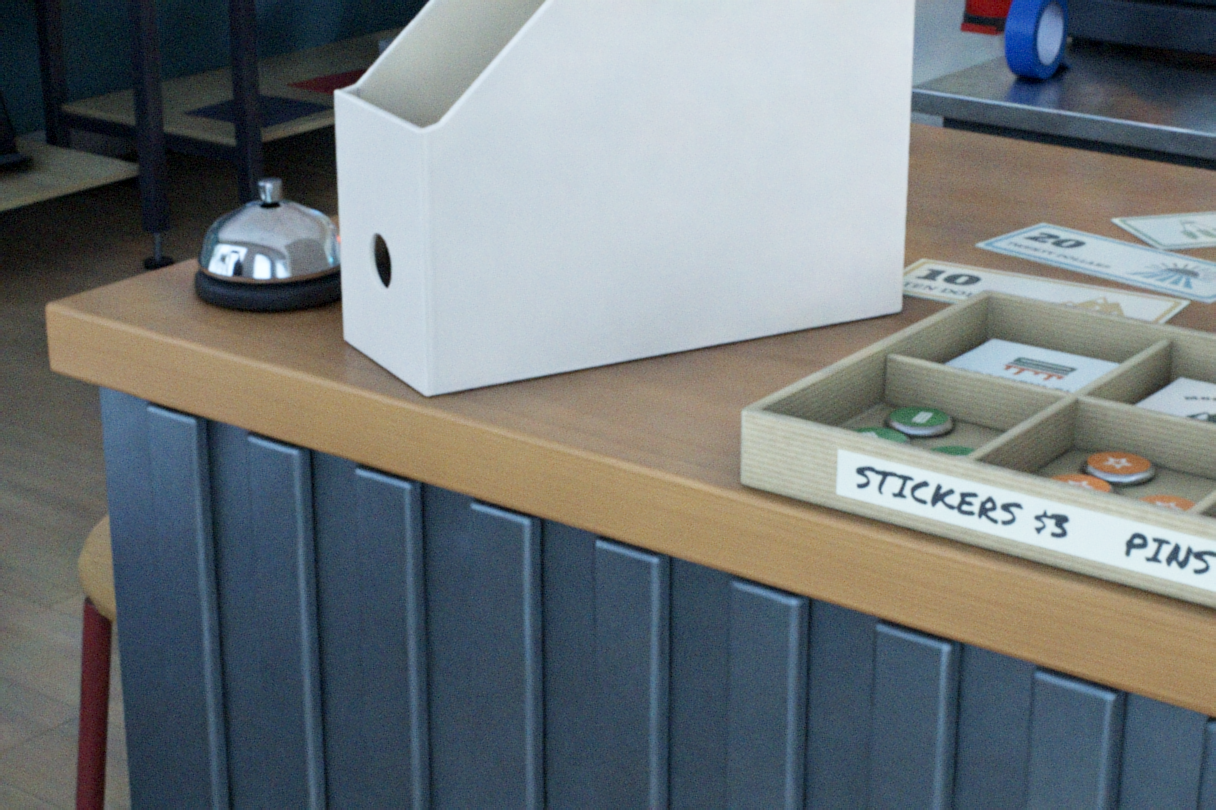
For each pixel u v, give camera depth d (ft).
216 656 4.378
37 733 9.816
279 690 4.263
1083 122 9.310
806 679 3.564
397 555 3.984
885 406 3.711
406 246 3.774
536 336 3.870
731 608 3.575
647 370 3.932
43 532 11.787
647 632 3.690
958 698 3.416
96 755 6.051
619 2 3.762
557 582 3.833
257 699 4.370
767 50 3.920
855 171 4.077
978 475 3.213
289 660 4.224
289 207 4.270
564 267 3.857
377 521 3.991
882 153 4.093
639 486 3.541
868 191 4.103
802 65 3.962
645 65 3.818
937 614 3.276
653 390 3.841
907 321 4.175
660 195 3.904
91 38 18.461
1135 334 3.804
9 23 17.816
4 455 12.770
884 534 3.299
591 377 3.900
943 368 3.640
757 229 4.015
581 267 3.872
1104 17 10.359
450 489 3.787
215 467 4.267
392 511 3.963
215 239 4.239
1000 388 3.590
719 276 4.007
